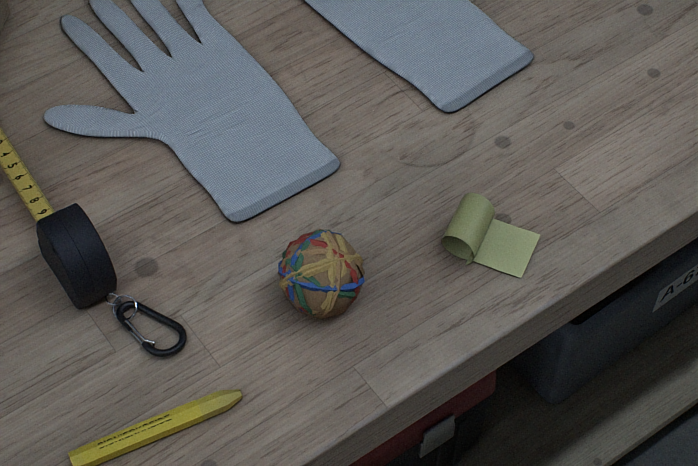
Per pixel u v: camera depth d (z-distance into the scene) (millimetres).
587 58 846
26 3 876
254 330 721
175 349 707
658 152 799
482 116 816
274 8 873
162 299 733
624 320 1451
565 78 835
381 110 819
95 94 826
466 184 783
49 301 732
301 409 691
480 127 810
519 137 806
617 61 845
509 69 833
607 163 793
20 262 748
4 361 709
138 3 868
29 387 699
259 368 706
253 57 846
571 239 759
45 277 742
